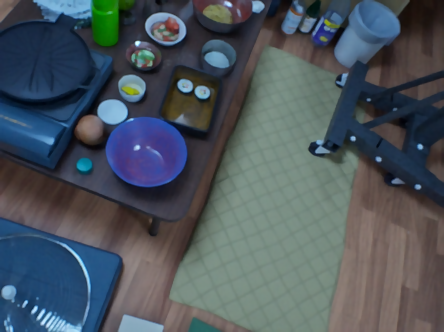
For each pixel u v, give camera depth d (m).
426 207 1.592
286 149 1.551
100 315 1.082
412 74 1.932
